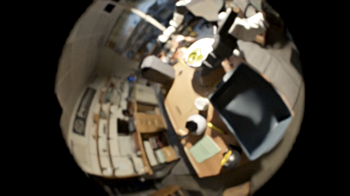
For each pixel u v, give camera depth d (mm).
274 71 475
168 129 1789
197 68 406
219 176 592
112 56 1819
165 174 1344
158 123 1724
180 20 513
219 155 285
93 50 850
